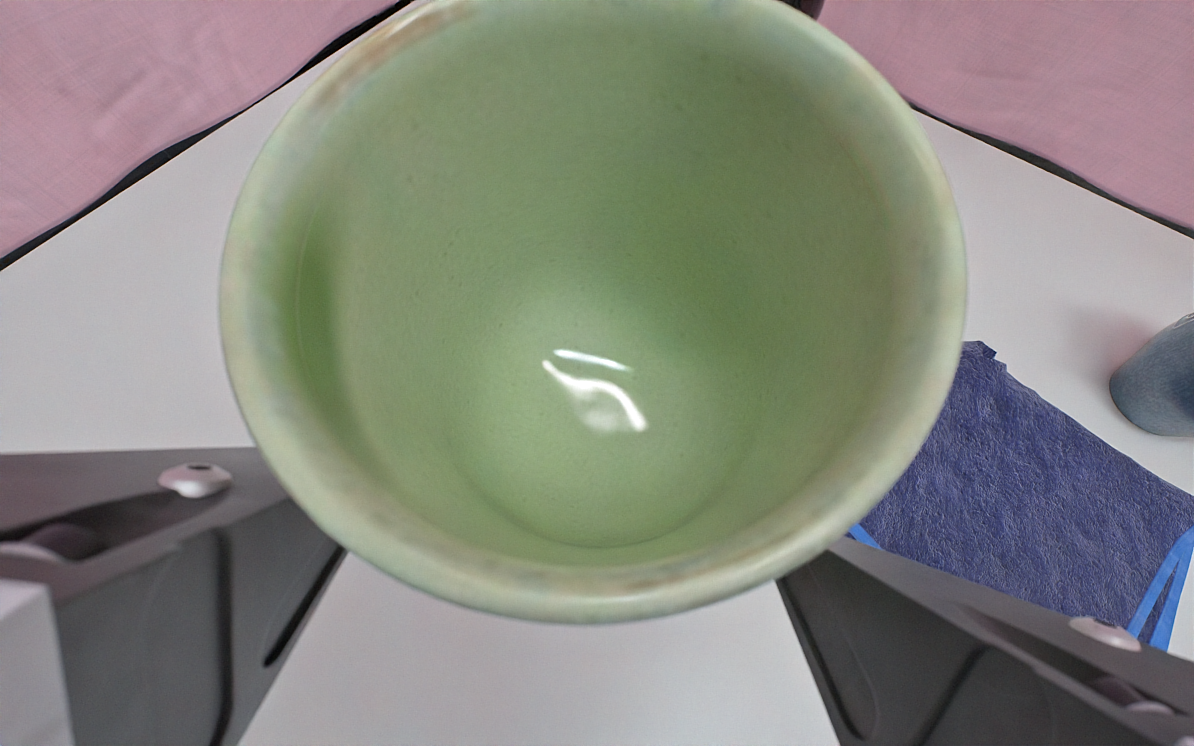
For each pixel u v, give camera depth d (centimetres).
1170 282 35.1
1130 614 23.6
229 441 27.8
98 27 29.9
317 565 6.5
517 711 23.2
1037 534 25.0
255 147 37.0
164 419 28.2
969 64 37.4
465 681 23.6
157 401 28.6
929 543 24.6
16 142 29.6
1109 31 32.2
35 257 32.3
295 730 22.5
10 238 32.0
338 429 5.5
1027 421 27.2
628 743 22.8
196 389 29.0
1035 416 27.3
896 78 41.3
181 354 29.9
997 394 27.5
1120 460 26.4
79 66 30.5
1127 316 33.7
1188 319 27.0
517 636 24.4
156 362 29.6
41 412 28.1
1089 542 24.9
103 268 32.2
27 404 28.3
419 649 24.0
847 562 7.1
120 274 32.0
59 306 30.9
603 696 23.5
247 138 37.3
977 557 24.4
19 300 31.0
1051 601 23.7
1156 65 32.3
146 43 31.9
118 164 34.7
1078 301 34.1
